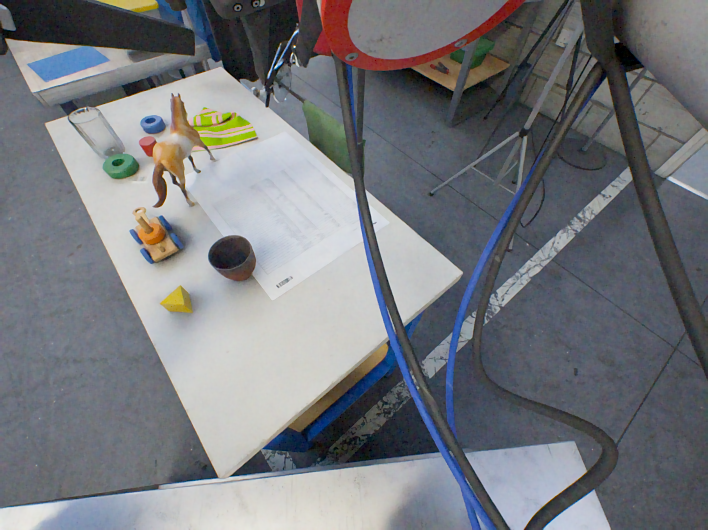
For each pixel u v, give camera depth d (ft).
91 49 3.114
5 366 4.242
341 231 2.112
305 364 1.622
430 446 3.833
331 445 3.816
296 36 1.200
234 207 2.210
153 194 2.265
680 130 6.087
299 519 1.654
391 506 1.693
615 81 0.406
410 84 8.560
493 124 7.608
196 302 1.802
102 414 3.947
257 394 1.537
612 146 7.093
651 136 6.473
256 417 1.481
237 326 1.727
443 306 4.882
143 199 2.236
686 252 5.574
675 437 3.947
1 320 4.598
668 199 6.307
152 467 3.654
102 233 2.061
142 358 4.341
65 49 3.104
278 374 1.591
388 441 3.853
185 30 0.883
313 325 1.740
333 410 3.431
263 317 1.760
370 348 1.676
